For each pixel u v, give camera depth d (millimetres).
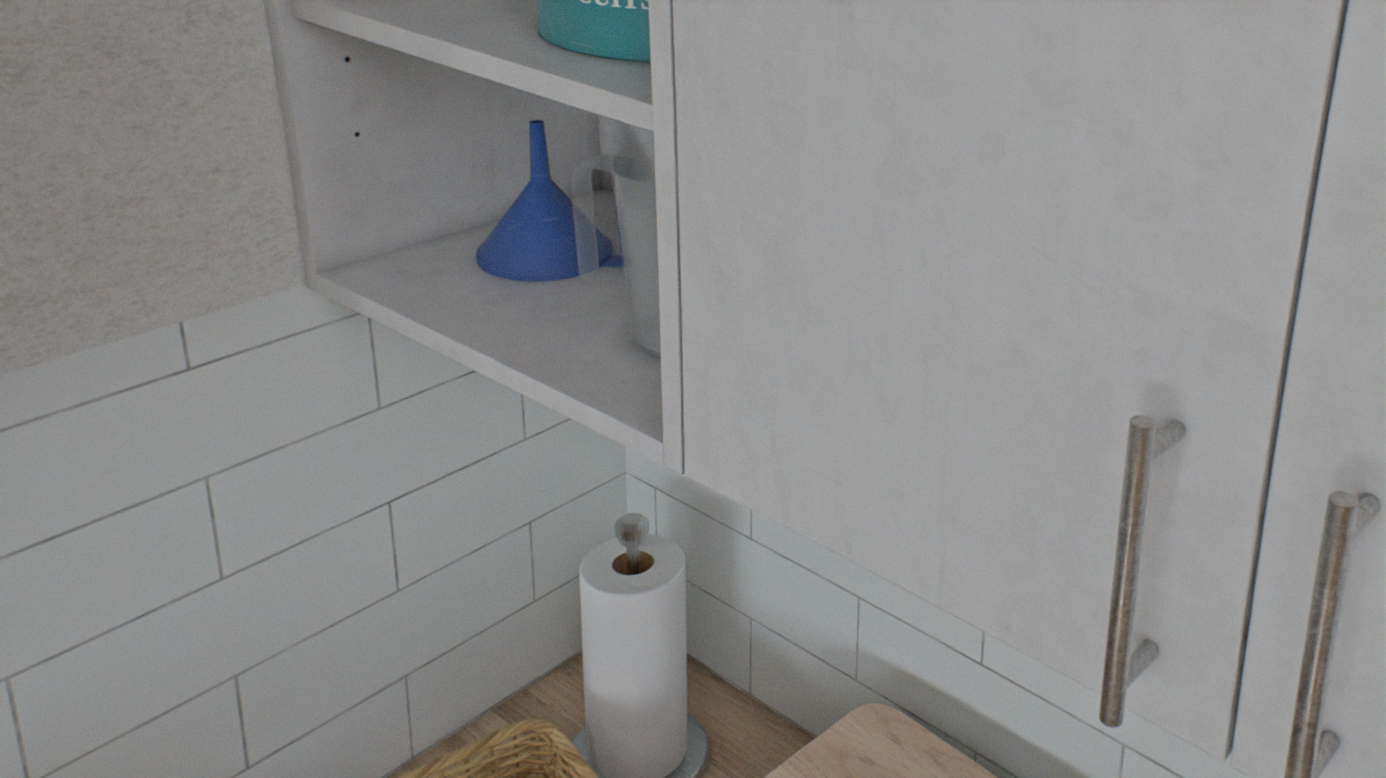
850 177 743
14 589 1067
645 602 1291
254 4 1082
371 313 1119
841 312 777
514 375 1013
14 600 1069
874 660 1361
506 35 996
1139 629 702
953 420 744
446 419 1329
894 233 734
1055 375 690
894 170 721
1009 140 668
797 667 1443
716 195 817
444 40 973
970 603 775
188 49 1054
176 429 1125
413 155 1200
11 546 1056
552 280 1162
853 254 758
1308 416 607
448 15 1044
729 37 772
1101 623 717
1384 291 569
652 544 1358
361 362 1238
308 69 1107
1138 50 609
